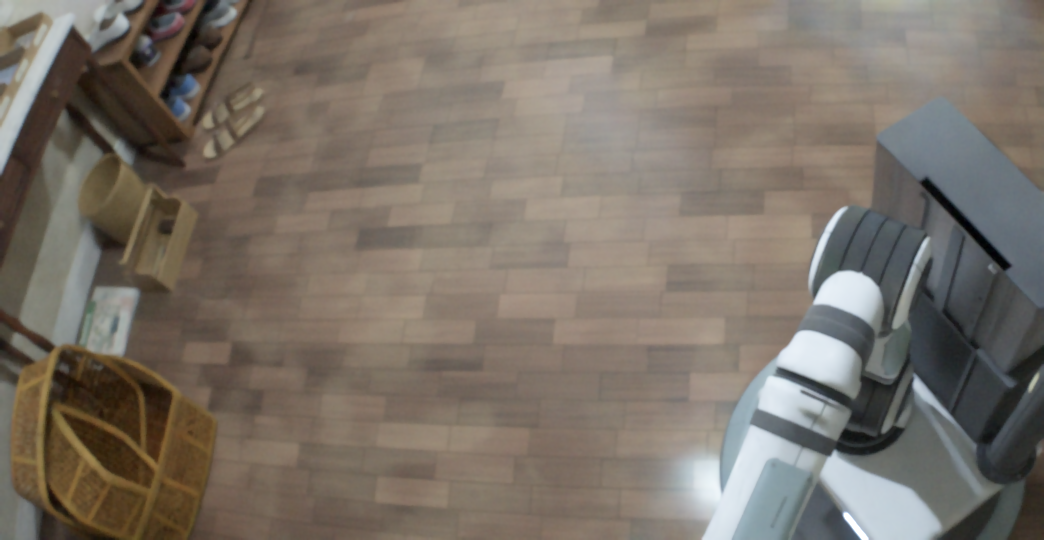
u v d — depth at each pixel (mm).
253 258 2171
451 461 1913
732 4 2482
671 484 1886
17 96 1510
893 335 909
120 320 2085
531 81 2385
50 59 1573
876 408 1084
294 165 2305
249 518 1844
